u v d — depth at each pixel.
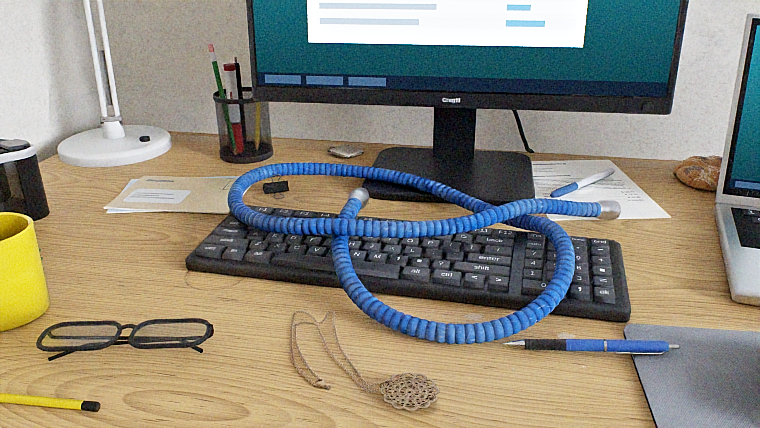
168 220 0.795
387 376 0.520
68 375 0.524
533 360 0.537
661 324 0.584
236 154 0.997
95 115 1.197
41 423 0.474
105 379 0.519
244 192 0.865
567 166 0.956
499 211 0.687
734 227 0.728
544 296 0.571
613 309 0.582
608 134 1.046
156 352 0.551
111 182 0.913
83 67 1.153
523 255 0.669
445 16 0.805
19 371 0.529
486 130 1.084
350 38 0.834
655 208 0.815
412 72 0.835
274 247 0.681
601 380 0.513
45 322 0.594
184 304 0.620
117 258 0.706
